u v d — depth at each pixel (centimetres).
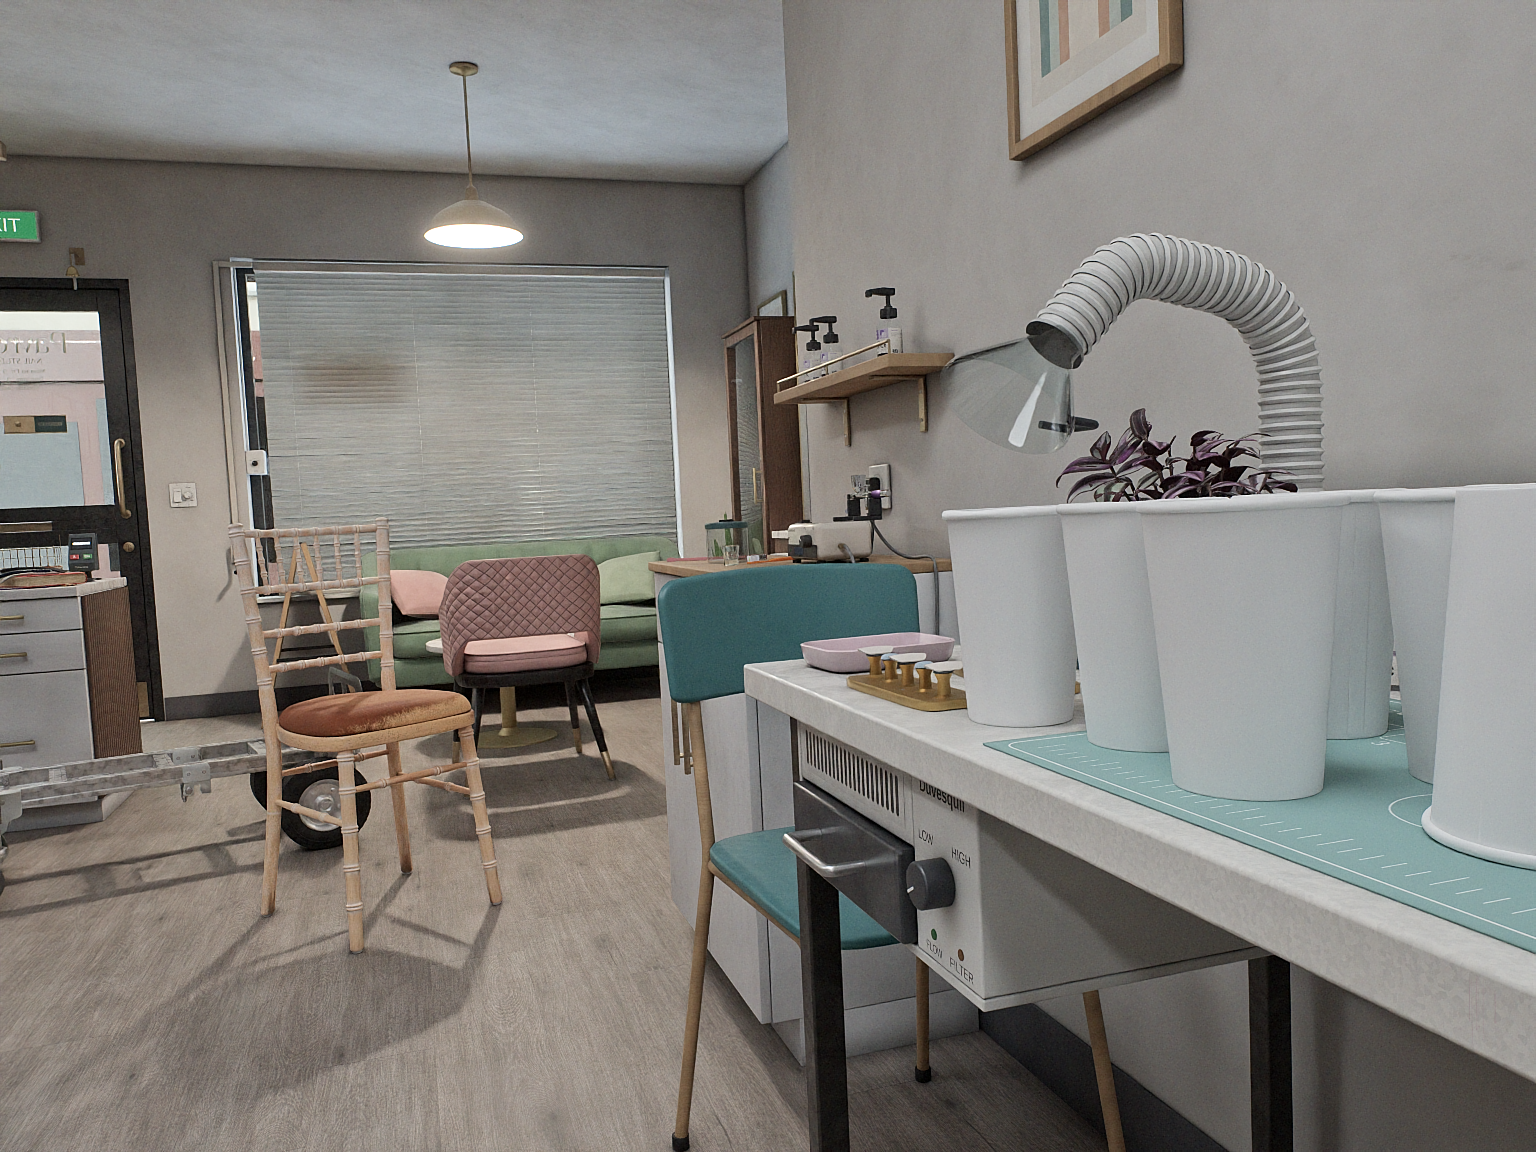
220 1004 218.4
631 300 622.1
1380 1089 112.5
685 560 231.7
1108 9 140.6
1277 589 48.0
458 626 374.3
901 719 72.8
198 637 561.2
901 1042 188.5
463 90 451.8
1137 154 139.0
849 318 229.6
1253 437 123.3
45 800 292.2
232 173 555.9
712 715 198.0
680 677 153.3
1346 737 60.5
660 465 632.8
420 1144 165.7
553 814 347.2
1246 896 41.3
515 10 403.1
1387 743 59.2
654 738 457.4
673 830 235.2
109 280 542.1
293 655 574.8
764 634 163.3
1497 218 94.7
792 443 504.2
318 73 450.5
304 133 517.8
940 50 185.5
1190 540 49.2
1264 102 118.6
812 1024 101.3
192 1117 176.4
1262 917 40.5
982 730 68.1
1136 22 135.6
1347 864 40.8
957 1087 174.6
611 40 432.4
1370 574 59.4
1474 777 41.1
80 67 434.1
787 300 576.5
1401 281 104.0
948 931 71.0
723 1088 177.6
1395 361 105.2
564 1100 176.2
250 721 545.3
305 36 416.2
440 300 592.6
